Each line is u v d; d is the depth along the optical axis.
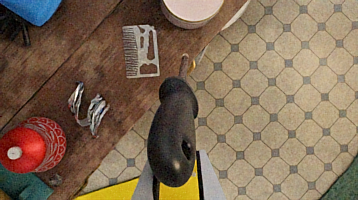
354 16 1.536
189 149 0.185
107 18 0.614
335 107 1.534
